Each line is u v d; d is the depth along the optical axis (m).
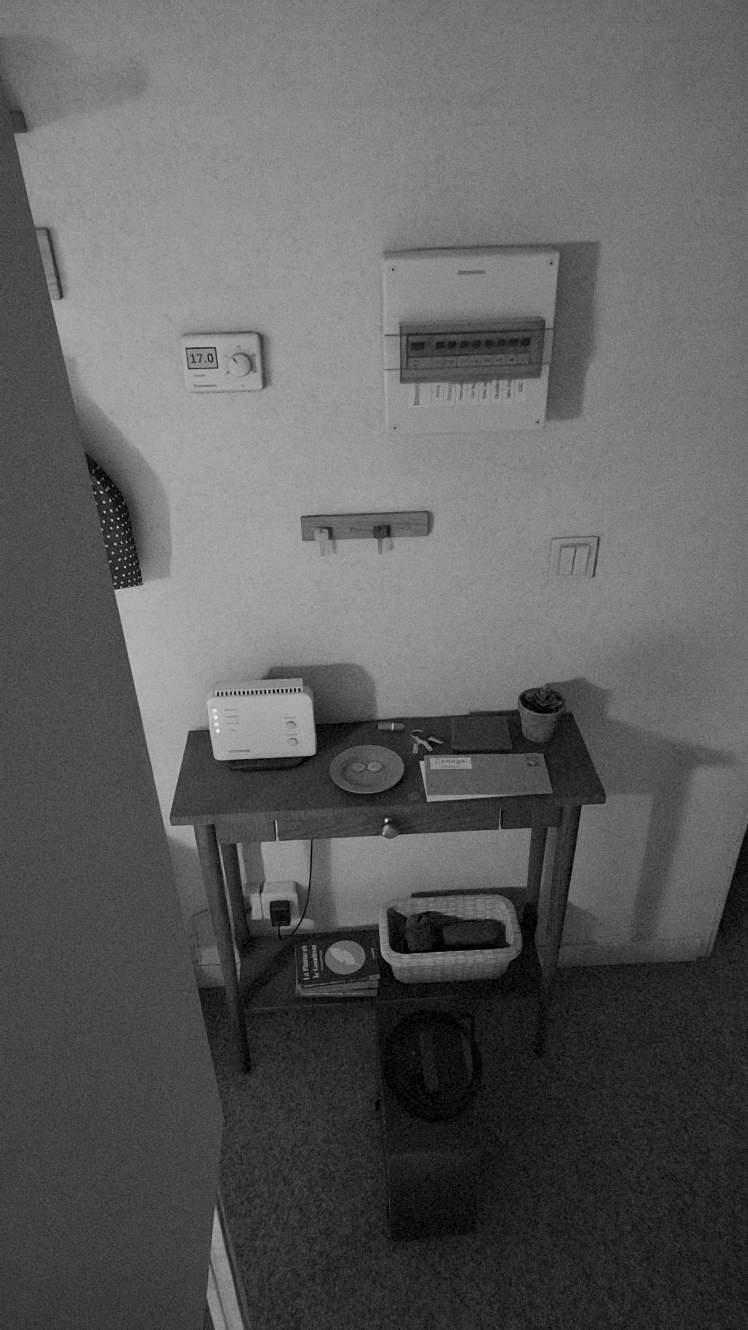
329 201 1.222
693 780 1.846
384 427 1.357
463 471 1.446
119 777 0.640
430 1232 1.631
